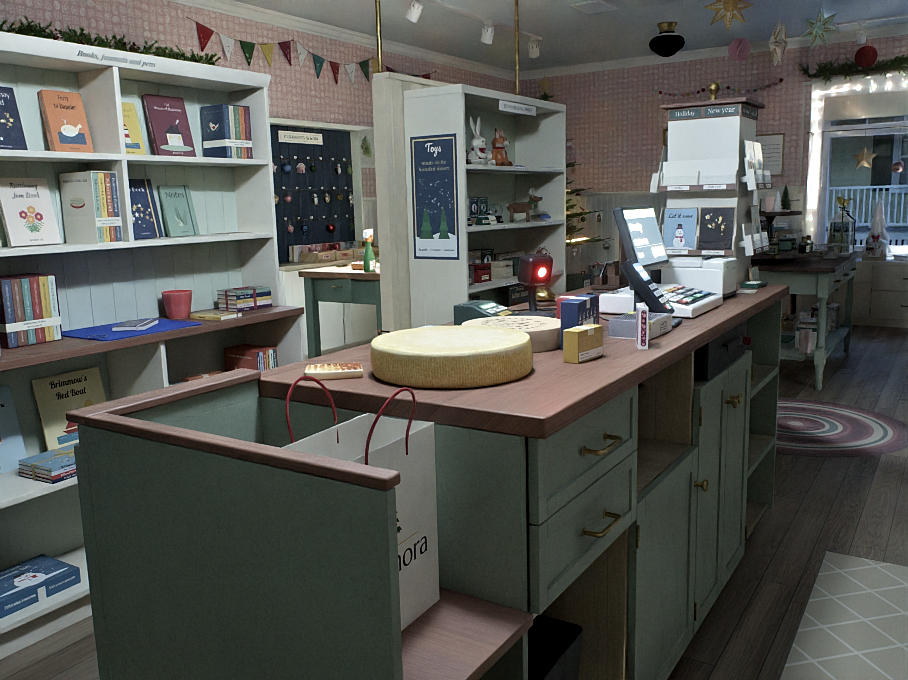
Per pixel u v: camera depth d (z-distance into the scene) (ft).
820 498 10.659
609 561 5.500
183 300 9.357
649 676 5.919
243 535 3.426
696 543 6.720
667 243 10.449
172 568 3.746
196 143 9.891
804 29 23.733
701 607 7.015
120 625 4.068
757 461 8.633
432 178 13.101
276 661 3.437
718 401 7.094
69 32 14.096
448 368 4.481
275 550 3.328
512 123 16.272
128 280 9.217
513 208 15.316
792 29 23.684
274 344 10.512
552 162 16.036
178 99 9.524
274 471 3.255
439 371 4.488
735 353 7.469
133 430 3.743
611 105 28.649
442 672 3.597
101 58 8.010
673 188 10.201
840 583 8.318
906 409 14.841
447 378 4.492
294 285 19.362
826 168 25.480
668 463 6.139
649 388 6.696
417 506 4.001
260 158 10.125
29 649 7.506
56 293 8.015
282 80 20.403
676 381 6.559
